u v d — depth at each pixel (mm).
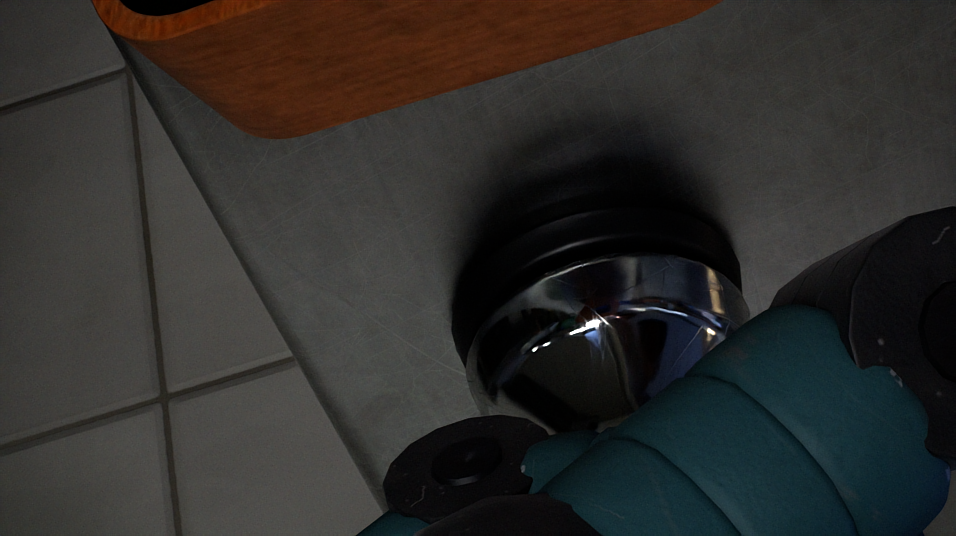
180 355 966
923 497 143
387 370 661
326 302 631
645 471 139
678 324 604
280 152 581
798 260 655
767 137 611
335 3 386
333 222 606
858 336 142
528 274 617
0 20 1124
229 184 587
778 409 141
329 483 907
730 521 138
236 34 397
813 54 589
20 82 1093
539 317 606
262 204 595
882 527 142
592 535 136
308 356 650
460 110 581
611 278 604
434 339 653
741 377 143
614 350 601
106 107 1068
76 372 975
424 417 682
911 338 143
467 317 630
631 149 605
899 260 144
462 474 179
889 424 141
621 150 604
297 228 605
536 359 605
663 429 141
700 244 623
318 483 908
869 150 623
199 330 972
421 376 666
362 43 396
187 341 970
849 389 141
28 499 940
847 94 603
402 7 385
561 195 614
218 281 986
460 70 400
